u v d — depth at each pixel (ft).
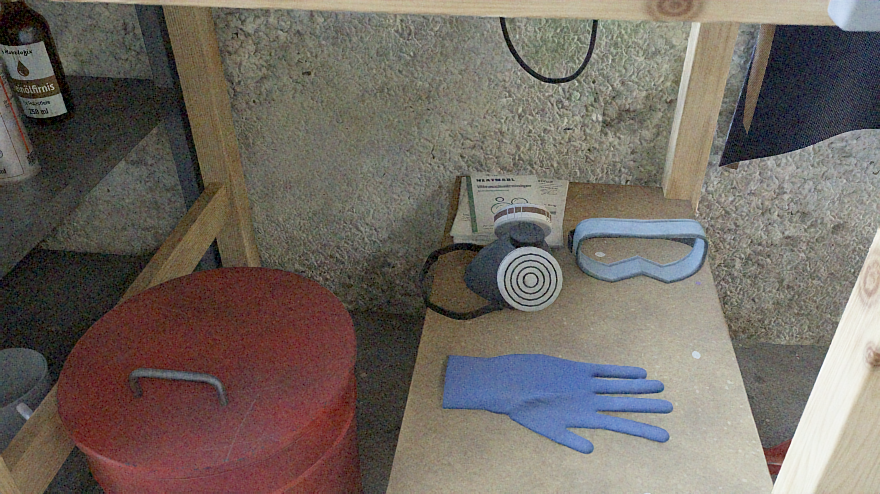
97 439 2.068
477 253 2.890
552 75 3.401
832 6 1.031
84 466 3.089
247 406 2.140
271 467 2.127
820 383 1.584
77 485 3.012
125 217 4.204
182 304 2.512
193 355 2.294
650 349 2.615
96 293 4.034
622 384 2.431
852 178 3.508
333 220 4.043
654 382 2.432
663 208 3.378
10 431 3.248
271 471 2.135
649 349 2.615
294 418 2.122
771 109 3.239
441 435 2.305
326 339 2.383
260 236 4.169
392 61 3.460
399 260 4.142
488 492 2.132
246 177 3.935
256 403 2.150
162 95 3.473
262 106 3.684
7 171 2.770
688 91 3.139
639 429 2.281
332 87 3.571
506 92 3.470
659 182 3.653
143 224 4.224
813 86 3.122
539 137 3.594
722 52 3.026
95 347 2.366
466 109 3.544
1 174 2.771
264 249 4.218
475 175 3.565
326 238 4.116
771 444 3.559
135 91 3.513
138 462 2.005
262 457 2.056
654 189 3.518
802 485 1.647
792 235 3.733
